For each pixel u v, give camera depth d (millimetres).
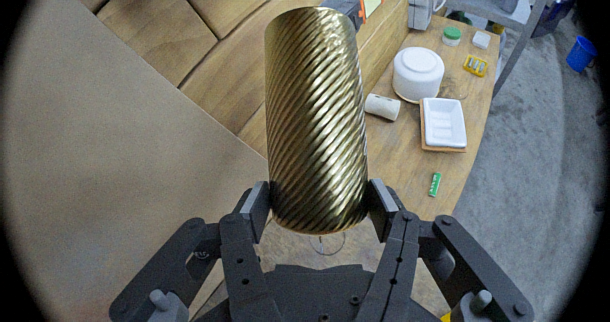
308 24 101
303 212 102
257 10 175
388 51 474
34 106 59
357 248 303
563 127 716
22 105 51
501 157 888
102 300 137
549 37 954
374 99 420
